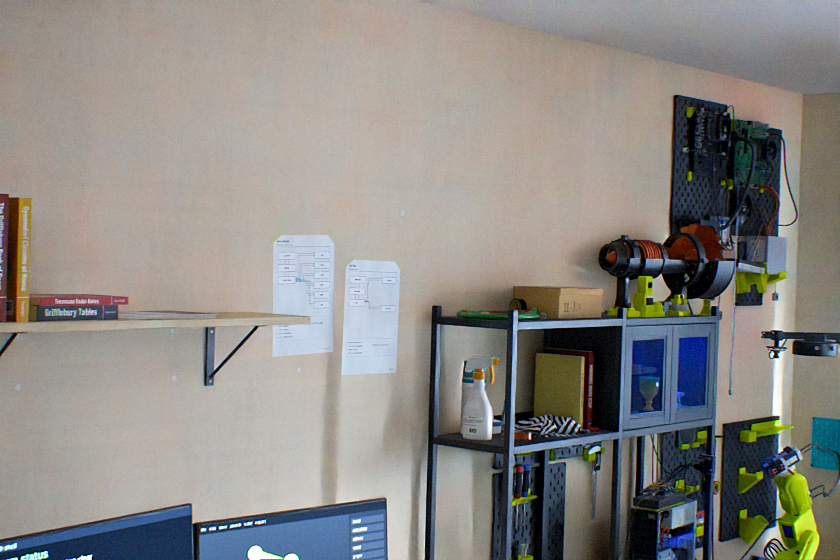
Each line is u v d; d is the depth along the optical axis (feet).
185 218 10.285
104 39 9.677
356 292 11.714
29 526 9.354
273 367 11.019
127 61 9.833
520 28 13.335
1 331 8.357
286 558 9.973
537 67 13.567
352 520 10.412
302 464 11.303
